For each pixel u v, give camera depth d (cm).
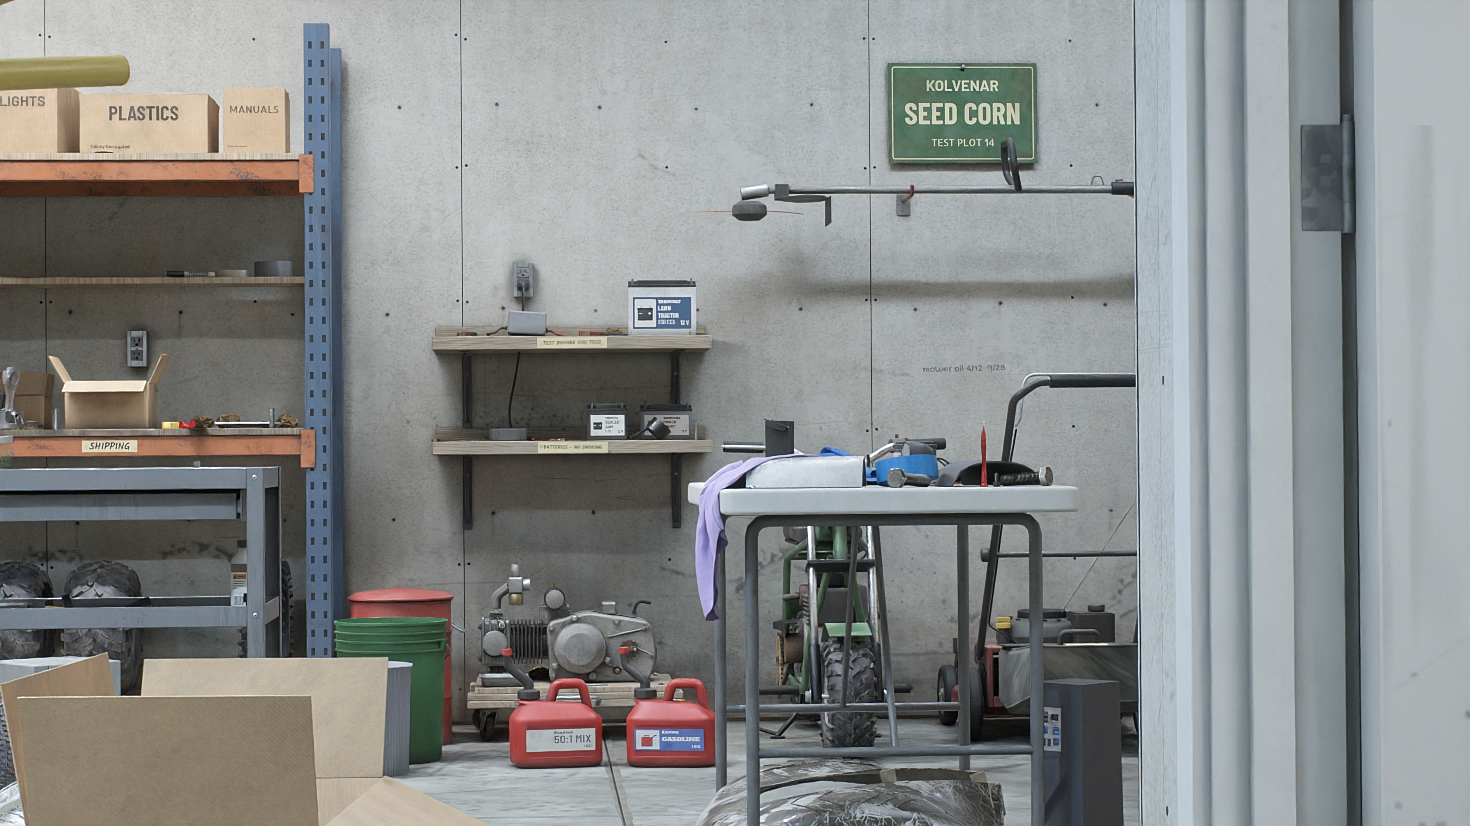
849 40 870.8
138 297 855.3
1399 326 244.6
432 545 860.2
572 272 864.2
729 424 866.8
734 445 772.2
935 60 872.5
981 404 872.1
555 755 740.9
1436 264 245.1
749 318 867.6
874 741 750.4
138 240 855.5
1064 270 874.3
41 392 831.4
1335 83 249.3
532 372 862.9
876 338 870.2
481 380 861.9
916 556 870.1
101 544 853.6
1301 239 248.9
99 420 806.1
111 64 201.9
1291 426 247.5
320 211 802.2
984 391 872.2
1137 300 277.9
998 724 850.3
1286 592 247.2
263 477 611.0
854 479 522.1
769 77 869.0
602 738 816.8
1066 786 532.9
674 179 866.6
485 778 719.7
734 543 866.4
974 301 872.3
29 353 852.9
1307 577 248.6
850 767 593.5
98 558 853.5
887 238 870.8
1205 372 249.0
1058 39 875.2
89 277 832.8
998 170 873.4
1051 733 536.1
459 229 862.0
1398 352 244.5
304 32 802.5
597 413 836.9
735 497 512.0
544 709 742.3
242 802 389.4
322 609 800.7
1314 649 248.5
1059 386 744.1
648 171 866.1
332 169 851.2
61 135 810.7
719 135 867.7
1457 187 245.5
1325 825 248.4
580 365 864.0
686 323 842.4
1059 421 873.6
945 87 871.2
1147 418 273.7
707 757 739.7
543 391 863.1
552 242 863.9
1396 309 244.5
